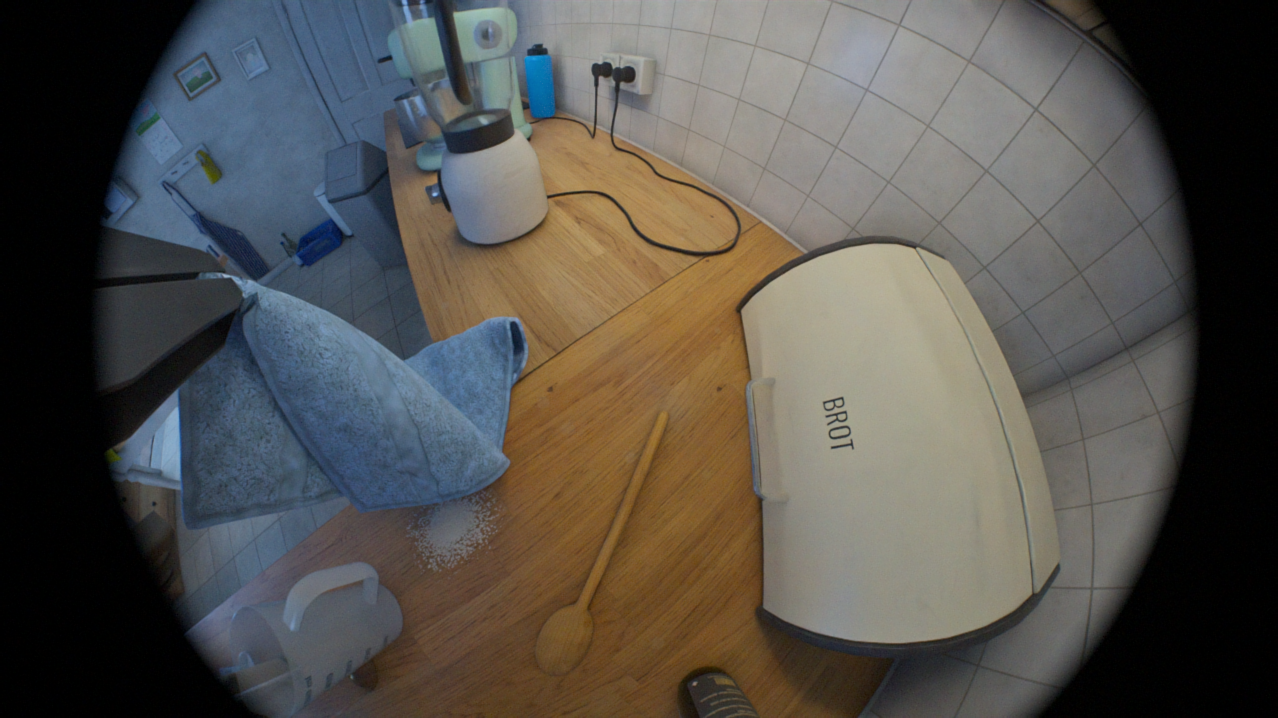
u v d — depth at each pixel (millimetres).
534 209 380
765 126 380
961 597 66
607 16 414
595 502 227
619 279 374
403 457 119
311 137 961
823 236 421
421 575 156
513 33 395
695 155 528
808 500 180
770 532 204
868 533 131
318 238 1434
